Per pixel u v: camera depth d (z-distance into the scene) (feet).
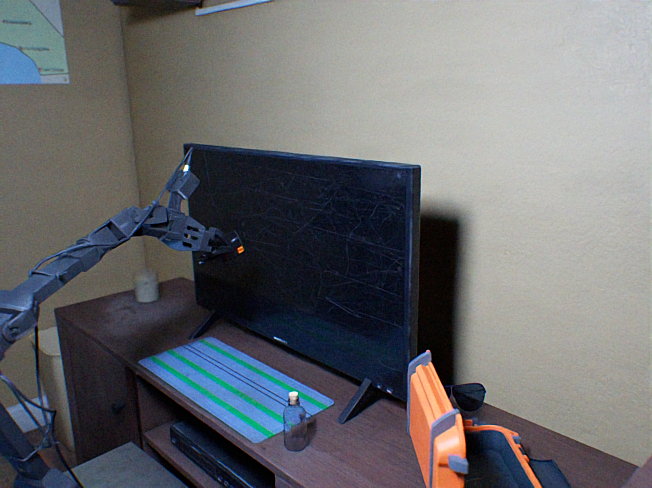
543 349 3.657
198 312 5.404
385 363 3.543
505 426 3.485
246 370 4.232
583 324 3.434
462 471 2.327
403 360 3.429
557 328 3.560
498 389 3.964
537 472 3.029
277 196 4.011
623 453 3.405
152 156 6.986
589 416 3.516
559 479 2.994
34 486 2.760
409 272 3.267
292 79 4.894
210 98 5.845
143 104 6.903
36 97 6.448
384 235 3.348
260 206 4.179
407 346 3.385
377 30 4.138
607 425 3.444
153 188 7.125
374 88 4.259
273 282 4.239
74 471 3.774
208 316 4.911
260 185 4.131
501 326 3.851
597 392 3.450
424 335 4.360
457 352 4.162
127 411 4.656
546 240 3.503
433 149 3.980
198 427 4.461
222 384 4.035
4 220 6.446
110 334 4.946
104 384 5.003
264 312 4.399
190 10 5.808
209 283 4.923
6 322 2.408
